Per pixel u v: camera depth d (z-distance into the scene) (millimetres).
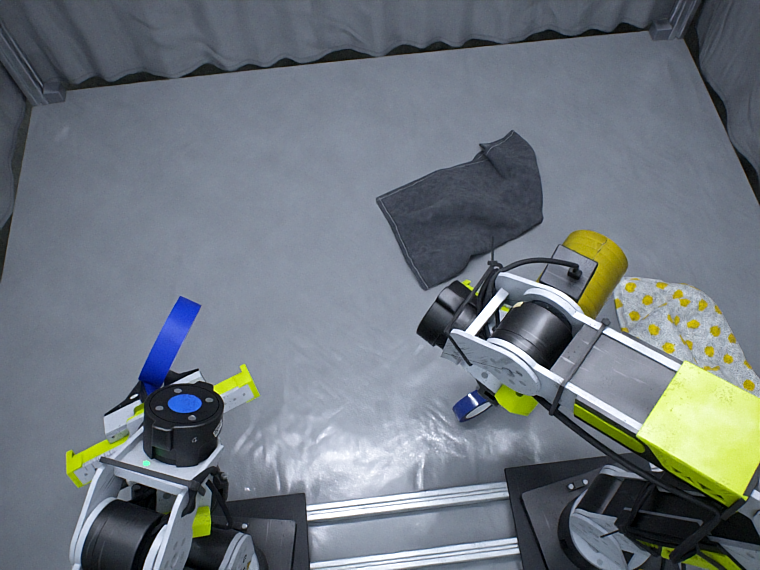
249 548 694
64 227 1060
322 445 887
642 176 1074
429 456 876
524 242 1023
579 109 1143
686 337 925
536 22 1209
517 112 1144
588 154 1098
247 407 914
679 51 1201
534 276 995
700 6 1383
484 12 1172
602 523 646
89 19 1088
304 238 1037
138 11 1073
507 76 1183
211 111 1164
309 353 948
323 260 1018
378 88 1178
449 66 1198
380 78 1189
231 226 1052
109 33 1127
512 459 871
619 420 448
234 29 1141
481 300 561
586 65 1190
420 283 985
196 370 660
